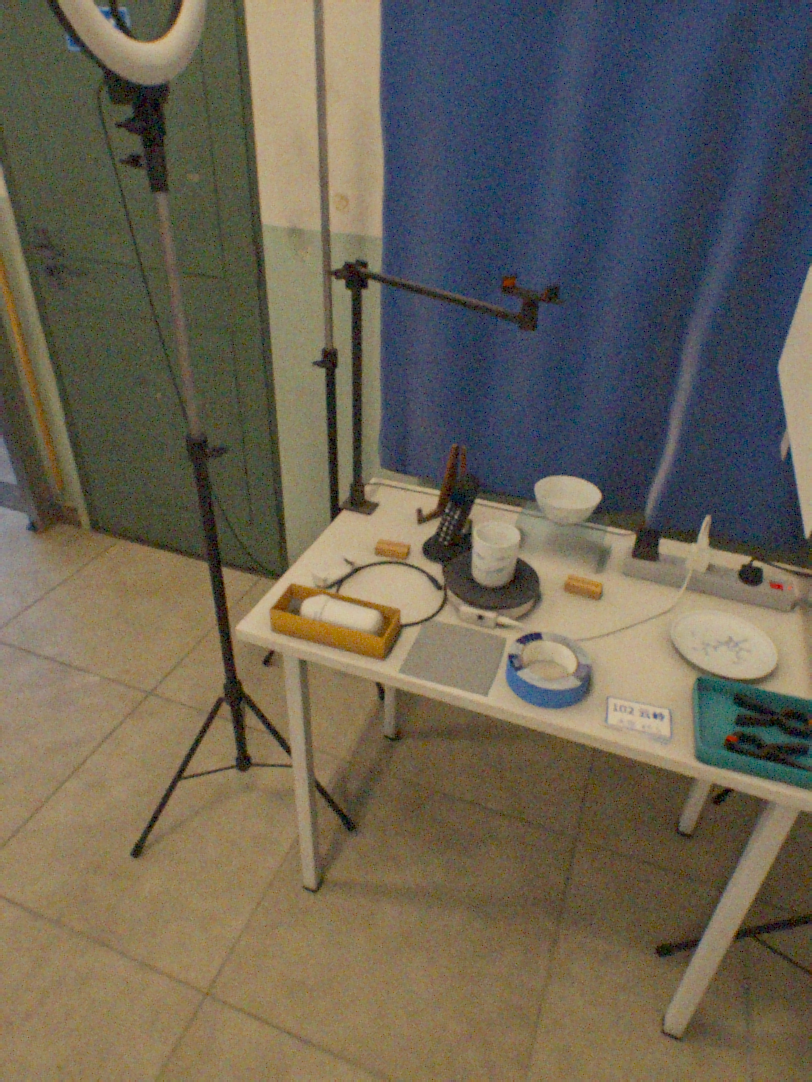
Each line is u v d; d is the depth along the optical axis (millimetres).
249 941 1433
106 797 1705
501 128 1229
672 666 1073
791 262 1180
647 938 1462
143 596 2355
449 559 1270
